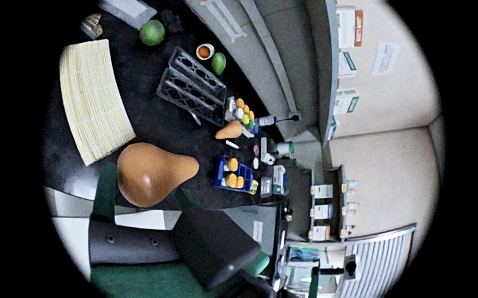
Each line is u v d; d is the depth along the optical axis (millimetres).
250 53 455
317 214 835
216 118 435
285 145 1061
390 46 198
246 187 566
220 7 265
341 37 216
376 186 743
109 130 151
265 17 297
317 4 151
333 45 206
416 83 236
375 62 312
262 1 241
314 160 1158
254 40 394
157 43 203
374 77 388
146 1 155
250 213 935
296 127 1011
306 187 1114
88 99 108
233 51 449
